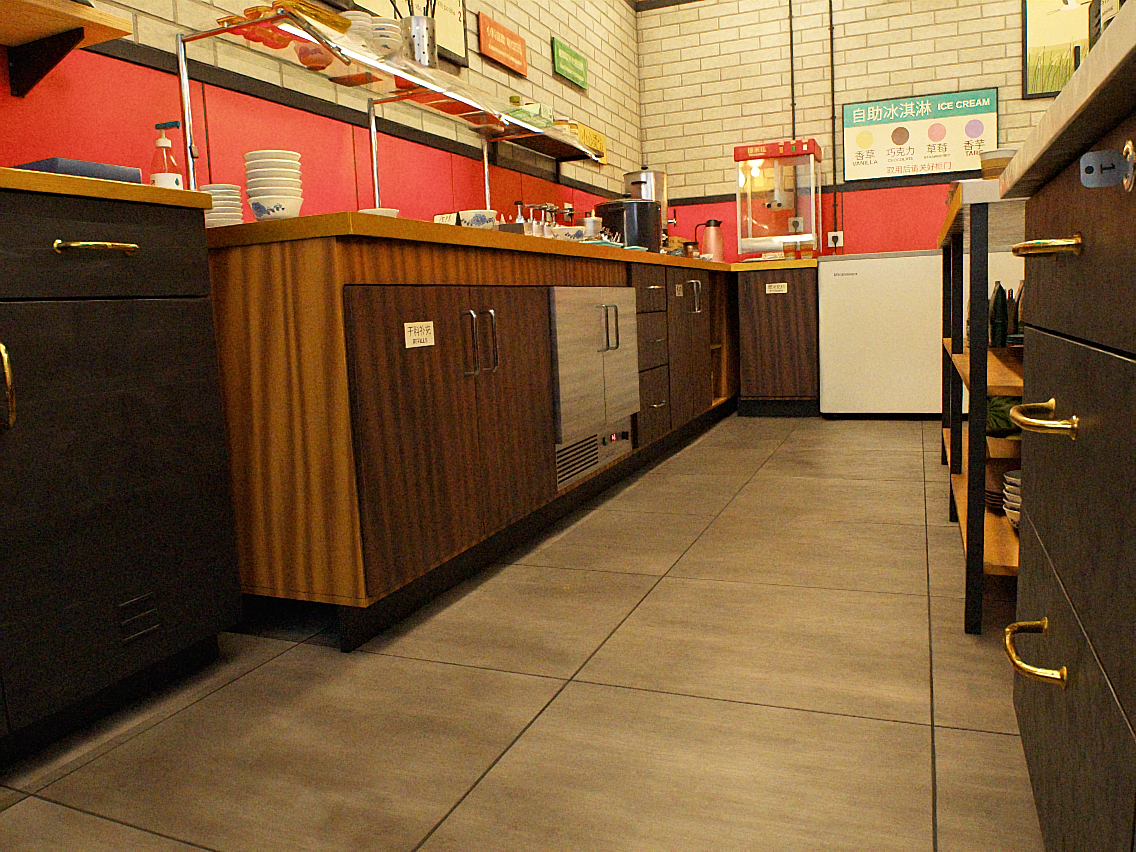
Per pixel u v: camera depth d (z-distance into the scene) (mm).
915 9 4568
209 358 1551
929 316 4189
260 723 1381
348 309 1555
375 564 1624
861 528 2372
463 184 3204
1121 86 468
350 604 1640
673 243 4845
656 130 5212
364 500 1600
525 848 1027
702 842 1022
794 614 1754
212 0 2042
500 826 1075
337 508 1620
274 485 1673
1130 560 525
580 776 1184
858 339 4335
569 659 1587
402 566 1710
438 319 1835
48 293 1252
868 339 4316
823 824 1043
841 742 1237
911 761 1173
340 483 1609
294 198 1661
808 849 996
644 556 2215
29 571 1225
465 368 1946
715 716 1338
